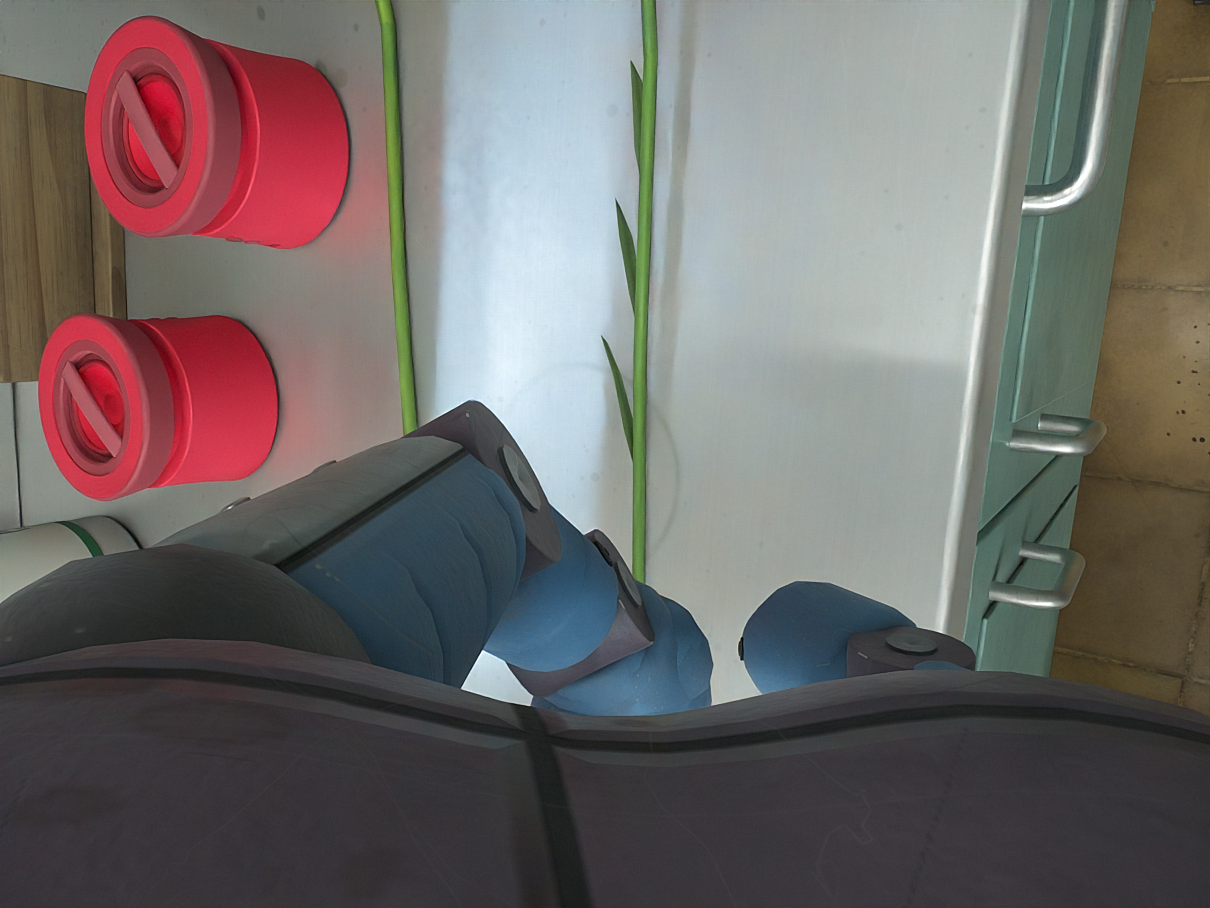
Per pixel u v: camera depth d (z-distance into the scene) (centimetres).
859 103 25.3
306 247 37.0
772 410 27.7
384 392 35.8
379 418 36.1
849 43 25.2
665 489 30.0
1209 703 97.8
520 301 32.0
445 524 6.2
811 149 26.1
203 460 37.1
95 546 43.7
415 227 34.0
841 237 26.0
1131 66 71.2
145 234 32.4
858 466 26.6
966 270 24.4
